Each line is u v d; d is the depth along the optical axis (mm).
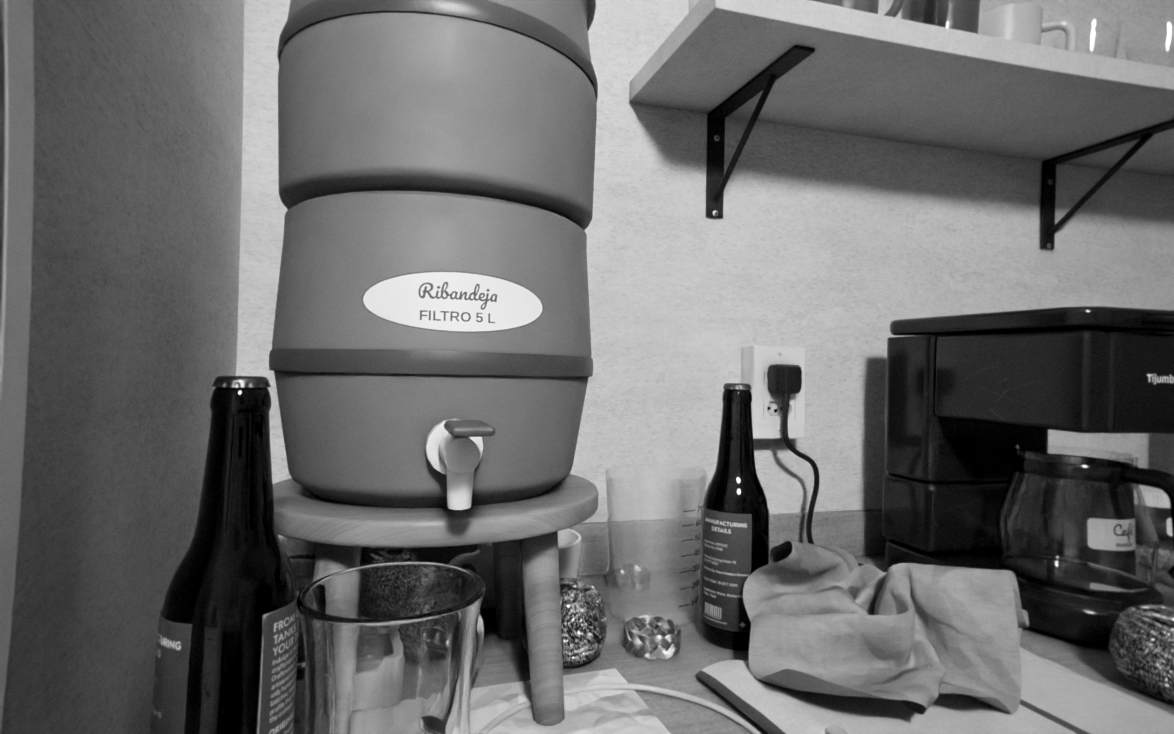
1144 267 1066
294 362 412
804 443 878
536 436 434
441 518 391
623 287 805
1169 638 507
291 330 419
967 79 737
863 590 567
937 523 751
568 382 453
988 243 976
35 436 293
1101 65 738
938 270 948
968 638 506
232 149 639
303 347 410
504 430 416
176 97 471
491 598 629
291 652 332
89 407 344
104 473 365
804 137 884
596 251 795
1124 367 602
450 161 398
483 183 408
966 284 963
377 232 398
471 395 402
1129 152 901
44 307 297
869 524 891
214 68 571
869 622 490
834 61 697
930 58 690
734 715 456
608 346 798
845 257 902
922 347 763
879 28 653
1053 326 620
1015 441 783
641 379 810
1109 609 608
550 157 433
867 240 913
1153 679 511
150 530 440
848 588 589
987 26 818
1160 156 986
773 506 863
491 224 410
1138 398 607
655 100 802
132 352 398
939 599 526
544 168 429
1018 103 799
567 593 529
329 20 407
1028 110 819
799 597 536
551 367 430
